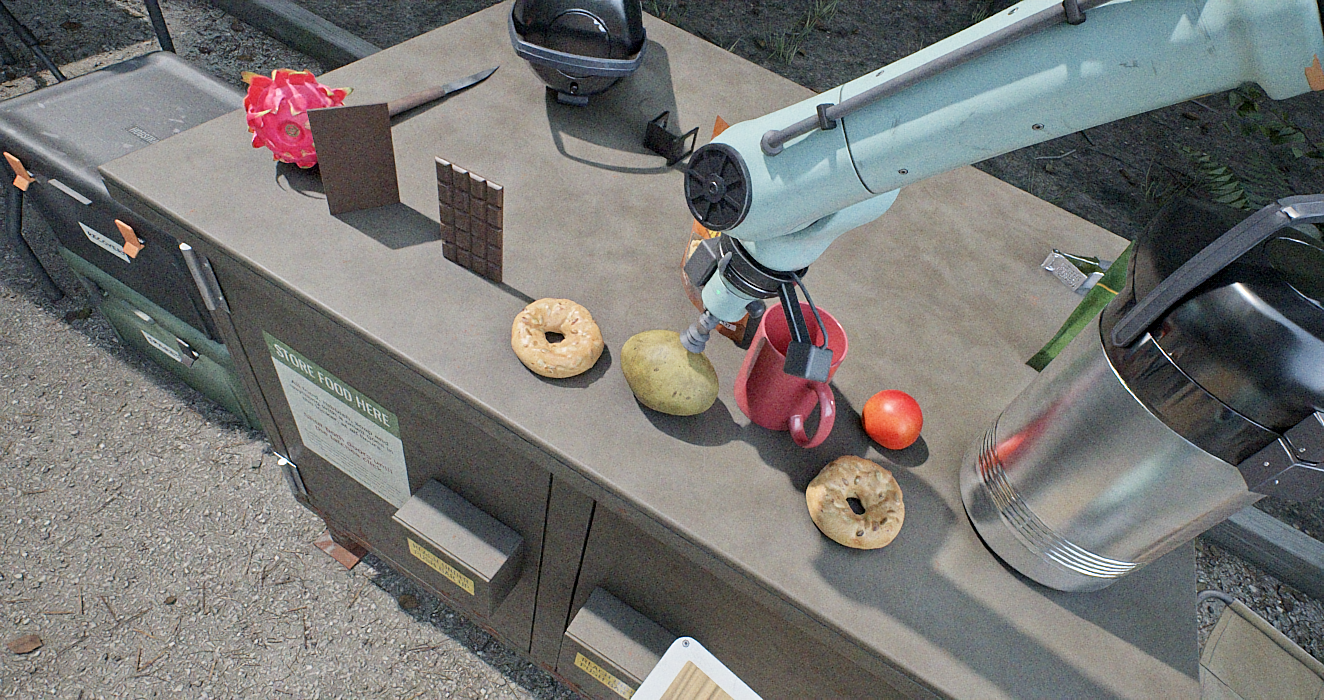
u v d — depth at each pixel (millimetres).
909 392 715
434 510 821
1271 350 391
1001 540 584
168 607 1259
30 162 1147
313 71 2437
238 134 745
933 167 303
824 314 623
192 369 1453
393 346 609
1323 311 393
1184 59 222
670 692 451
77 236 1284
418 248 694
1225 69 220
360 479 987
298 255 653
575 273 720
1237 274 410
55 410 1449
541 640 1046
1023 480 551
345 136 645
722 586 660
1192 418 430
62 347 1545
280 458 1107
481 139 836
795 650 669
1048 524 541
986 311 835
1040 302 872
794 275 473
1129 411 461
